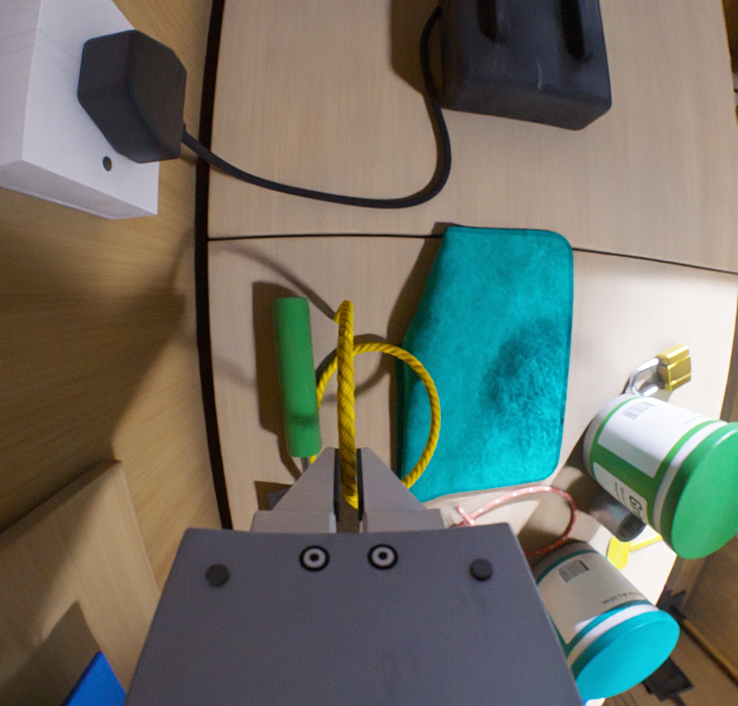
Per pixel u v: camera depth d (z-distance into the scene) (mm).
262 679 56
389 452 291
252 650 61
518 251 263
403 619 70
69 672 93
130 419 185
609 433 264
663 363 279
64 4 71
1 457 95
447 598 74
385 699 54
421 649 63
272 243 255
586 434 293
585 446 292
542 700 51
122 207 137
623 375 290
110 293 165
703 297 280
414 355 257
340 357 145
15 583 81
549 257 264
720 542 188
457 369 267
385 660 61
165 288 228
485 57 188
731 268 276
